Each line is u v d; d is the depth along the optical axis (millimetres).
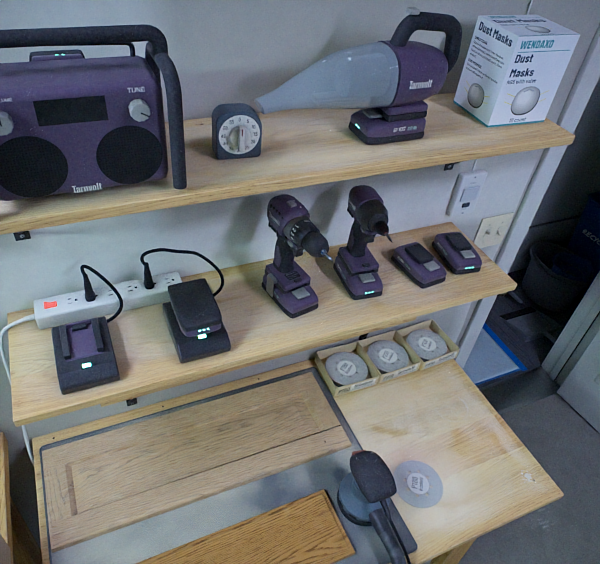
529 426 2496
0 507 1139
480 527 1257
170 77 665
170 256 1138
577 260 3061
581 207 3183
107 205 735
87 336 985
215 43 887
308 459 1331
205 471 1279
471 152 955
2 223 688
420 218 1388
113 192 760
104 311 1069
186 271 1184
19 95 620
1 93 615
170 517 1209
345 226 1295
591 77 1282
